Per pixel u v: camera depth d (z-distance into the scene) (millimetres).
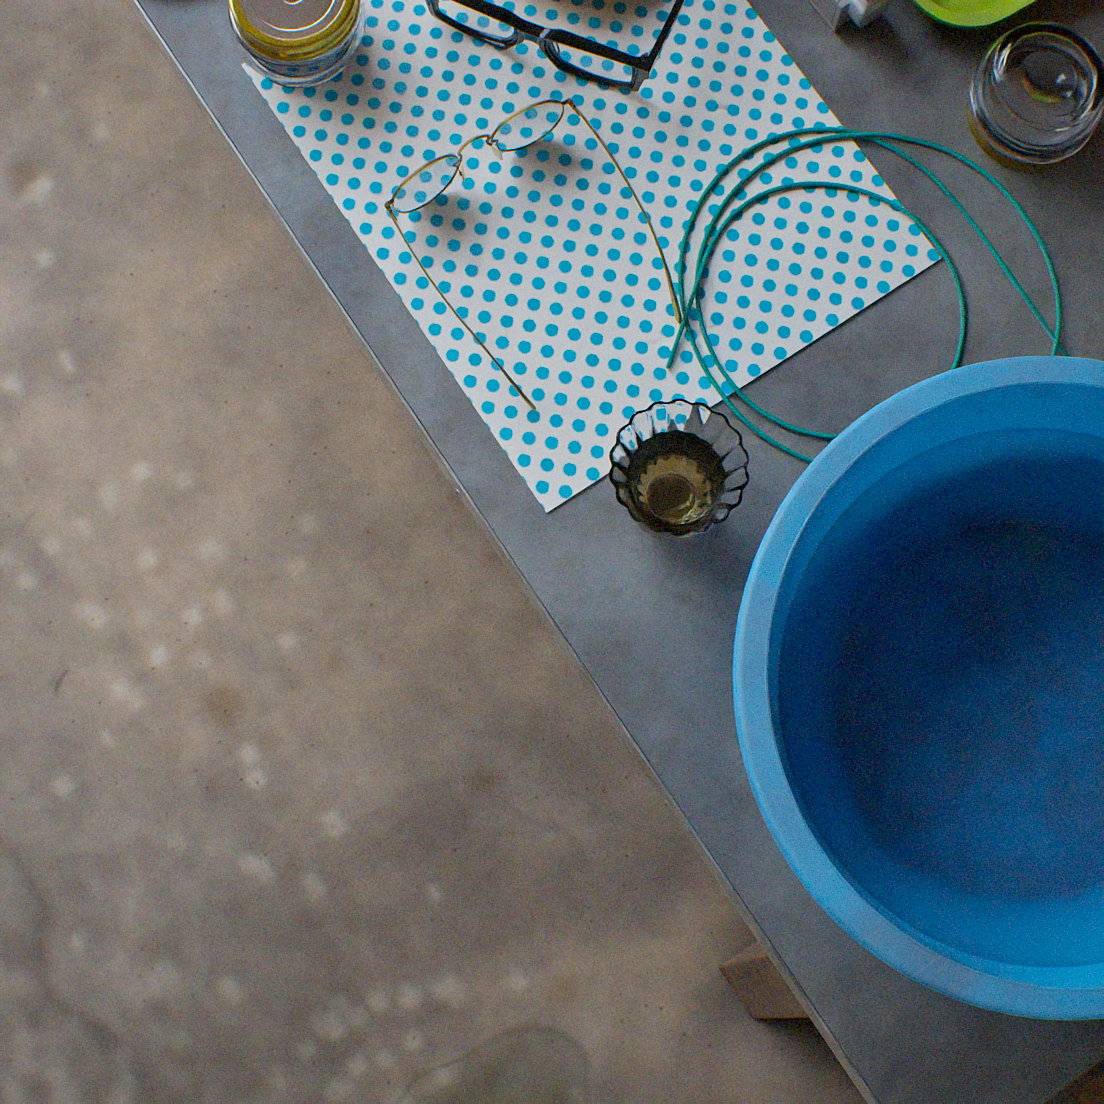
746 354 1209
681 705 1165
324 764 2005
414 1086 1938
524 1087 1939
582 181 1232
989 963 1045
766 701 1039
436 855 1987
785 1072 1945
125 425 2078
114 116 2153
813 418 1203
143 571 2045
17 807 1991
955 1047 1124
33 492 2061
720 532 1187
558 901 1978
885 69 1253
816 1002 1129
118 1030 1945
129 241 2122
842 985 1131
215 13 1256
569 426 1198
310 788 1999
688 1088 1940
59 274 2113
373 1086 1937
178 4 1257
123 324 2102
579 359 1207
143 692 2018
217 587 2042
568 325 1212
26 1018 1946
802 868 1021
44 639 2028
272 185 1231
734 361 1208
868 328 1216
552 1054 1946
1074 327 1218
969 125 1243
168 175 2139
